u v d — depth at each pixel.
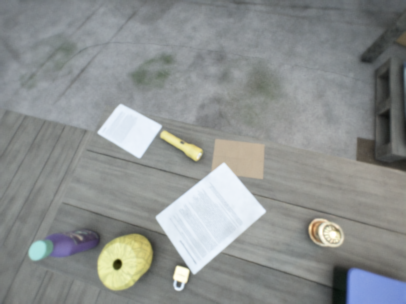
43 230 1.326
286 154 0.651
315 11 1.772
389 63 1.409
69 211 0.641
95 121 1.568
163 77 1.657
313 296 0.526
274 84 1.564
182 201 0.625
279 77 1.581
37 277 1.239
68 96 1.662
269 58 1.646
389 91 1.458
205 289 0.547
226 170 0.647
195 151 0.629
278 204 0.603
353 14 1.731
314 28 1.713
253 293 0.537
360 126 1.408
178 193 0.634
